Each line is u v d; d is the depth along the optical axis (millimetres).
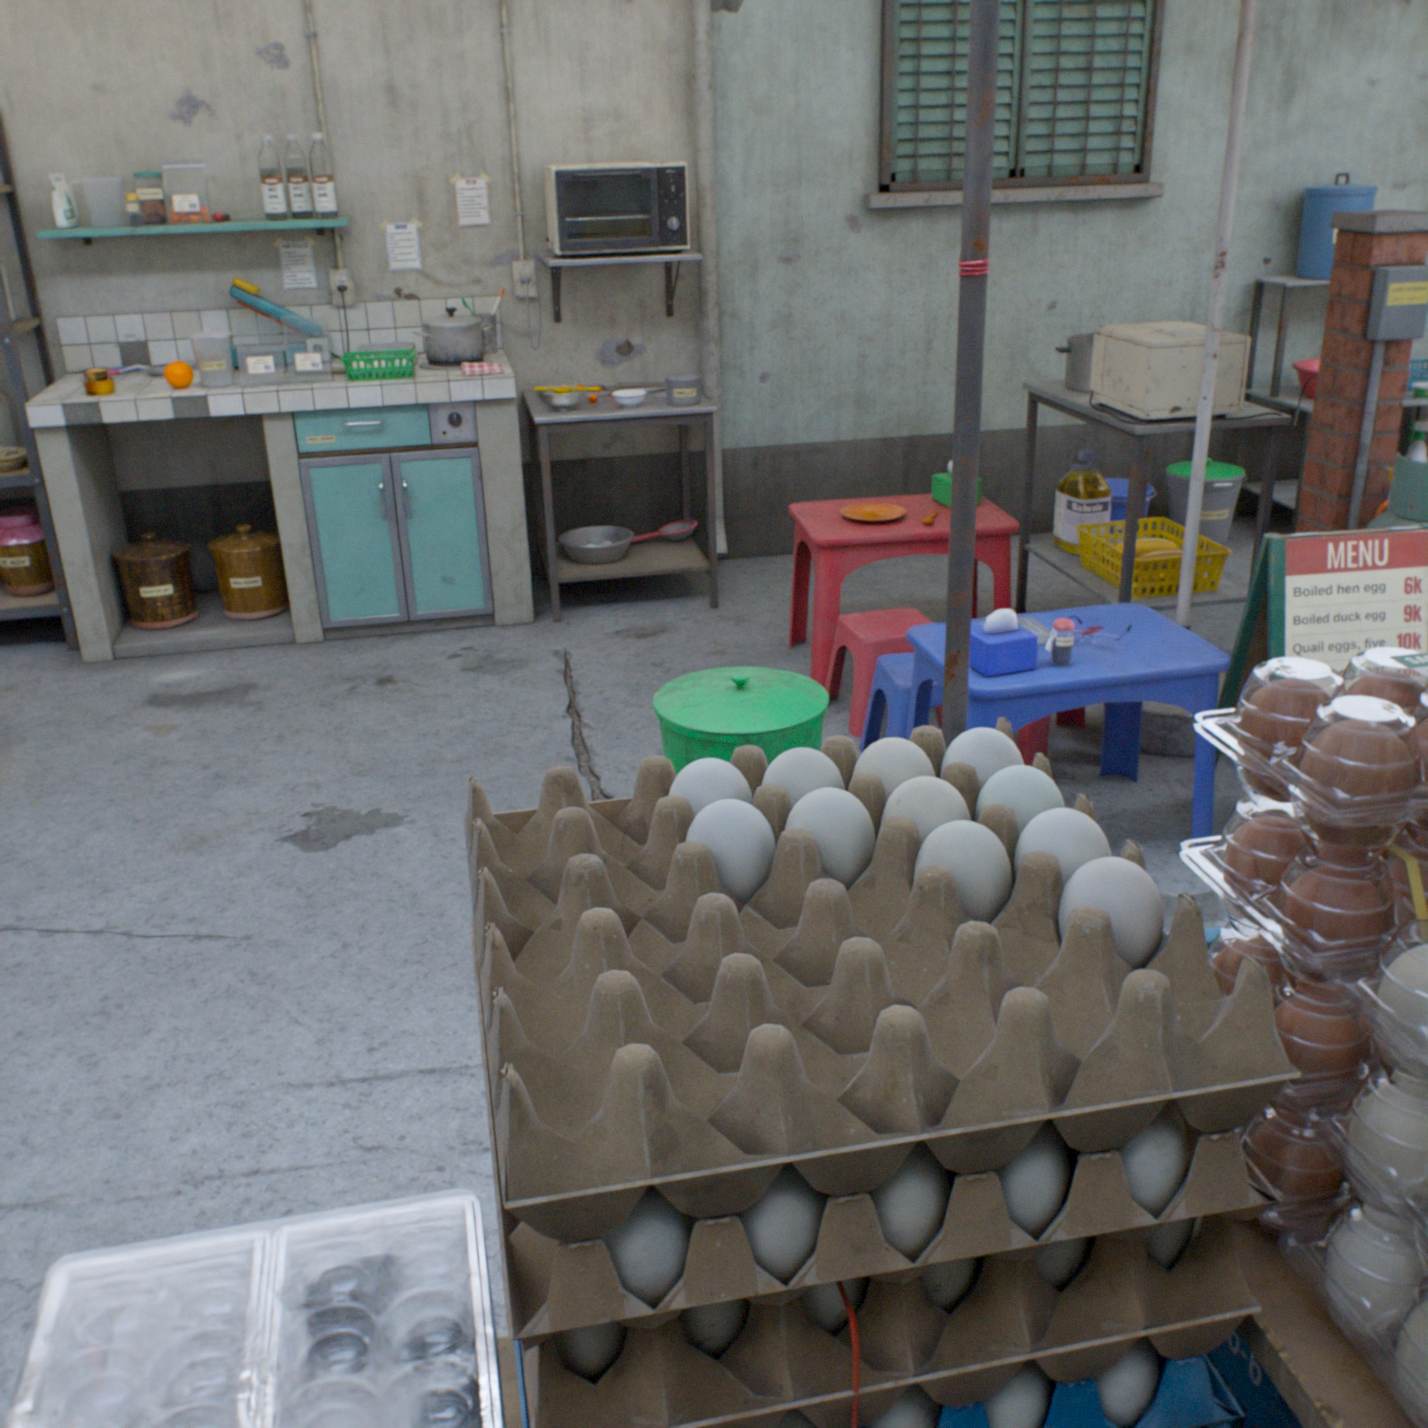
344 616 4563
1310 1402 579
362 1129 2336
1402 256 3449
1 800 3546
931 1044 591
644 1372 559
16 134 4348
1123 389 3810
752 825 677
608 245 4479
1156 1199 562
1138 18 4878
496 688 4165
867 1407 569
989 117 2308
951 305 5133
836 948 619
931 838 660
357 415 4337
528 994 606
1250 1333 622
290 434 4319
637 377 5005
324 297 4700
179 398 4190
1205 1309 611
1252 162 5156
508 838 746
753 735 2699
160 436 4762
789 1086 521
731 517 5270
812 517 4127
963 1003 586
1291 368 5495
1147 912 610
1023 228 5079
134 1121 2371
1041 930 636
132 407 4168
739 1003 562
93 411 4156
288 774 3643
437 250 4715
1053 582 4963
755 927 674
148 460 4783
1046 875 634
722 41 4648
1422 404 5117
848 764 765
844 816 683
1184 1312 613
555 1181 515
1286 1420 695
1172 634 3123
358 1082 2452
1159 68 4918
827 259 4982
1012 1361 574
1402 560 2943
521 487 4522
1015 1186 548
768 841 682
